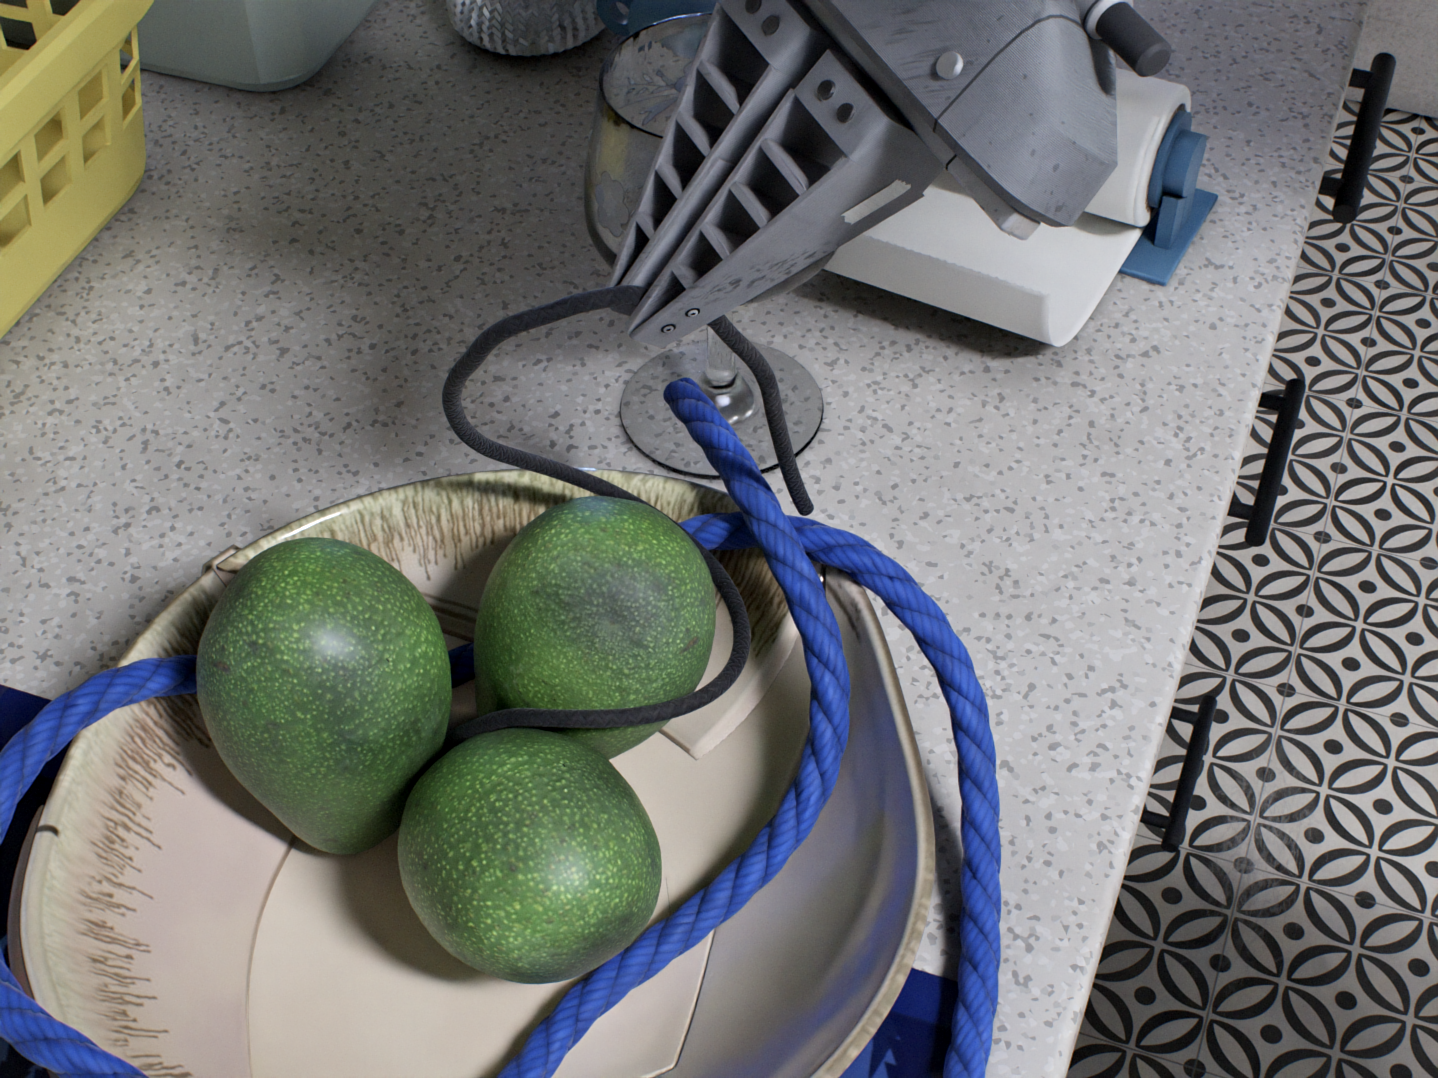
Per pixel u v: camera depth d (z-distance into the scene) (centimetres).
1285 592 183.5
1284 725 173.3
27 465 68.8
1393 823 166.2
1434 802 167.6
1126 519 65.9
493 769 49.2
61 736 51.4
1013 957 55.0
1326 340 206.5
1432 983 156.1
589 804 48.8
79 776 52.0
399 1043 53.0
